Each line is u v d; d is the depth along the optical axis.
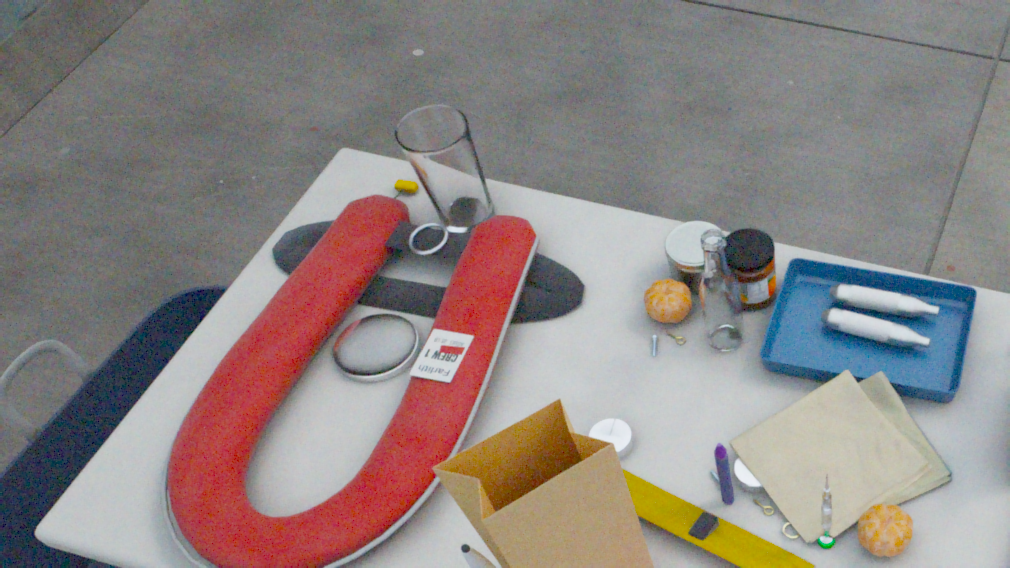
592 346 1.149
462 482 0.767
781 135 2.437
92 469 1.058
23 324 2.110
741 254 1.116
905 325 1.166
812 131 2.446
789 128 2.451
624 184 2.344
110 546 1.011
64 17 2.481
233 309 1.172
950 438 1.088
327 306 1.129
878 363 1.137
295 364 1.096
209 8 2.673
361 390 1.114
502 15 2.670
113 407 1.786
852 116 2.476
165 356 1.853
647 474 1.061
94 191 2.315
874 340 1.154
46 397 2.013
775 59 2.587
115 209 2.286
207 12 2.664
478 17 2.665
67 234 2.244
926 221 2.292
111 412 1.786
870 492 1.037
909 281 1.173
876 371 1.131
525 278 1.177
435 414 1.048
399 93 2.503
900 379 1.126
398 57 2.576
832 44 2.621
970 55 2.616
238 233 2.251
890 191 2.341
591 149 2.405
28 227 2.254
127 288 2.164
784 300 1.174
